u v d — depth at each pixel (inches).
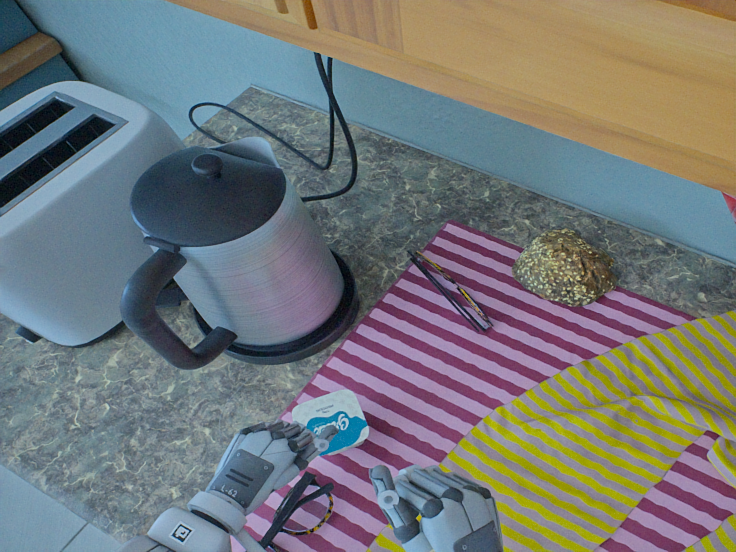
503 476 21.99
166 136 22.53
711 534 20.92
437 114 28.17
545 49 7.59
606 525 21.01
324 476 22.19
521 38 7.62
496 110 10.06
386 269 27.06
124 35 36.14
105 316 24.13
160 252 17.68
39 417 23.59
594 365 24.32
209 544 15.18
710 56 6.58
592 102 7.95
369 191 29.52
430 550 11.59
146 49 36.31
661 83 7.18
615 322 25.44
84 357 24.94
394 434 22.99
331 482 21.51
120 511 21.67
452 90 10.16
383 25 8.61
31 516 55.63
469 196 29.27
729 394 23.58
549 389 23.79
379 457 22.53
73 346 24.49
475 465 22.24
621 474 22.00
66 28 39.04
